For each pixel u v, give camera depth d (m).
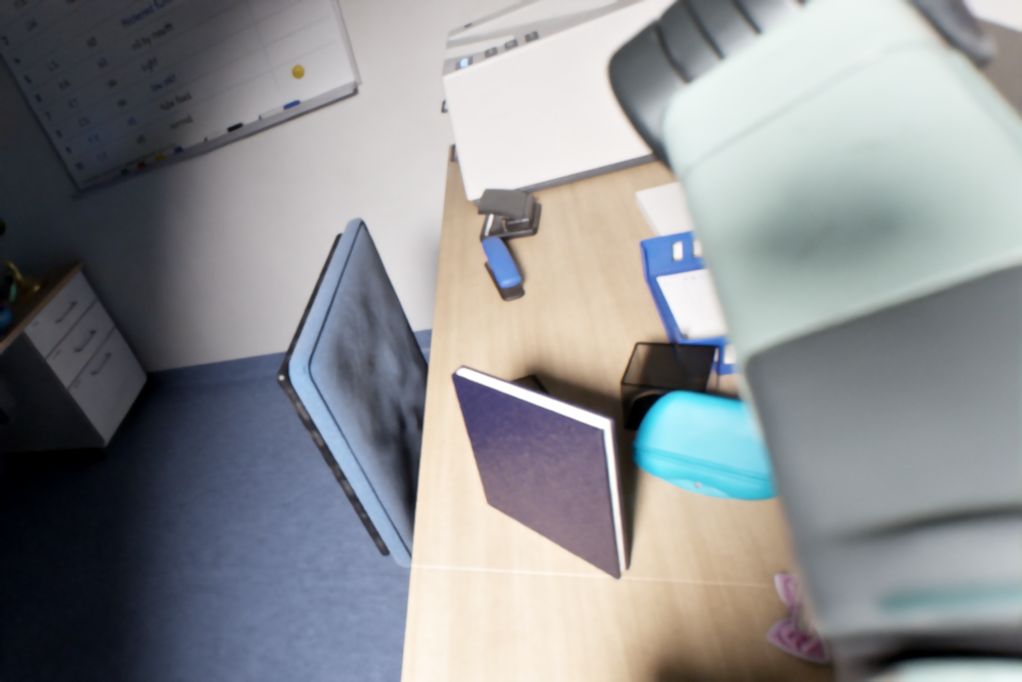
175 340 2.566
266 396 2.362
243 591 1.655
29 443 2.649
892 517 0.134
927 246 0.152
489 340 0.926
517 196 1.149
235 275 2.223
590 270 0.953
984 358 0.133
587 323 0.861
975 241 0.144
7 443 2.720
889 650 0.129
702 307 0.779
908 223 0.158
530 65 1.086
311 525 1.736
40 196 2.301
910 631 0.126
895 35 0.185
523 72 1.097
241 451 2.154
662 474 0.610
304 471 1.928
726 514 0.572
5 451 2.778
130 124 1.949
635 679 0.501
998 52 0.634
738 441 0.561
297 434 2.091
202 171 1.986
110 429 2.460
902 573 0.125
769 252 0.187
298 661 1.420
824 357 0.161
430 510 0.724
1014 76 0.619
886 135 0.172
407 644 0.608
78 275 2.422
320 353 0.739
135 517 2.120
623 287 0.888
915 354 0.144
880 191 0.167
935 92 0.168
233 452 2.170
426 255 1.904
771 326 0.176
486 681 0.549
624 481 0.644
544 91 1.105
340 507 1.742
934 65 0.173
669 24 0.258
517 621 0.579
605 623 0.544
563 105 1.109
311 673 1.383
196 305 2.390
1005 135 0.152
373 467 0.799
